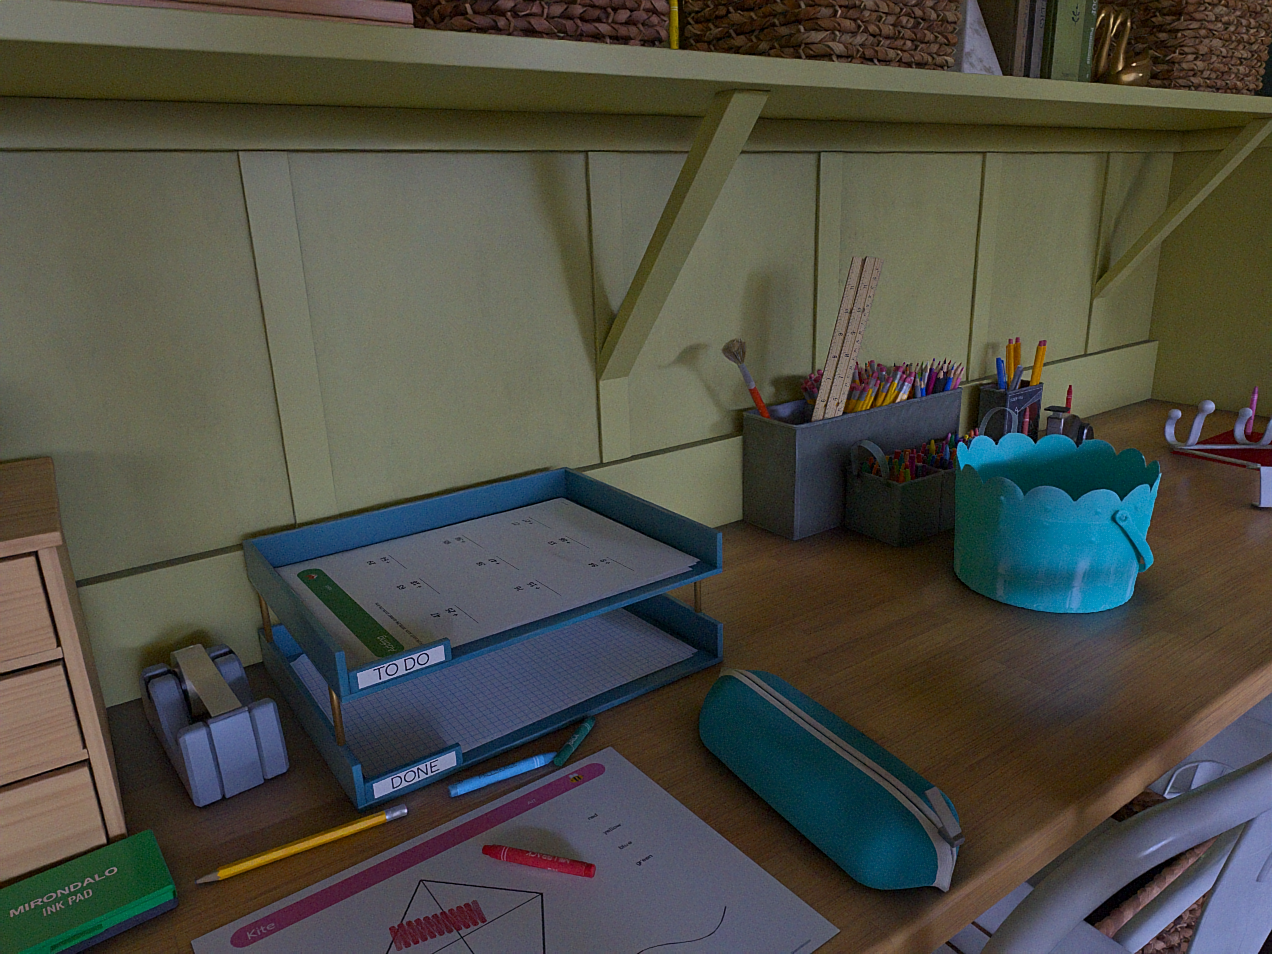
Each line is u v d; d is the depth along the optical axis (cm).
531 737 64.9
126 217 66.0
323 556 77.2
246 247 71.2
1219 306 149.2
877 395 110.3
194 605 73.2
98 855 52.5
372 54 49.4
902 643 77.3
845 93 73.8
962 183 120.4
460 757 61.5
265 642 73.7
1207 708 66.5
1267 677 71.7
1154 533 99.5
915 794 51.3
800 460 98.3
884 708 67.7
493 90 64.3
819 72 68.4
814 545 99.2
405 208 77.8
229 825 57.1
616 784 59.8
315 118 70.2
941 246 120.8
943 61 83.0
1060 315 141.5
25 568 48.2
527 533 80.3
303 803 59.0
